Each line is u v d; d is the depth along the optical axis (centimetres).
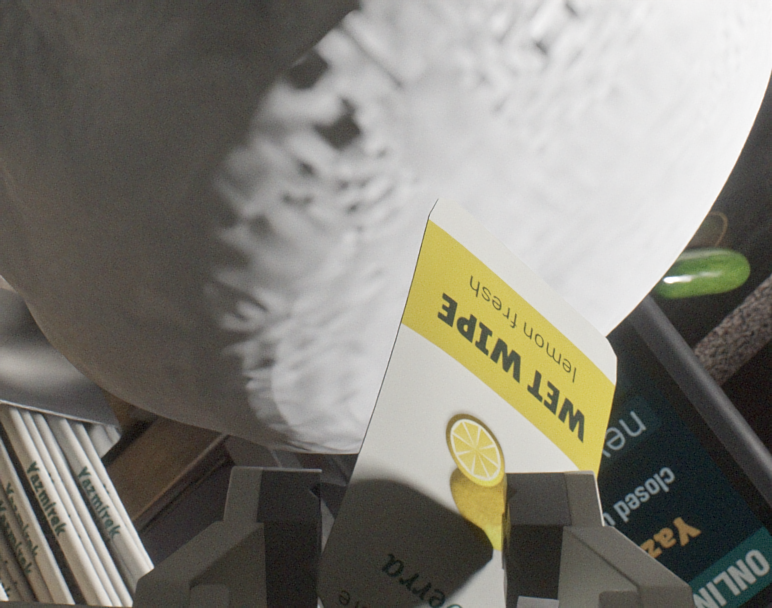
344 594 24.0
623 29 37.9
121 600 62.2
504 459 28.1
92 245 37.5
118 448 85.5
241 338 38.1
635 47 38.4
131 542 64.4
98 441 70.9
